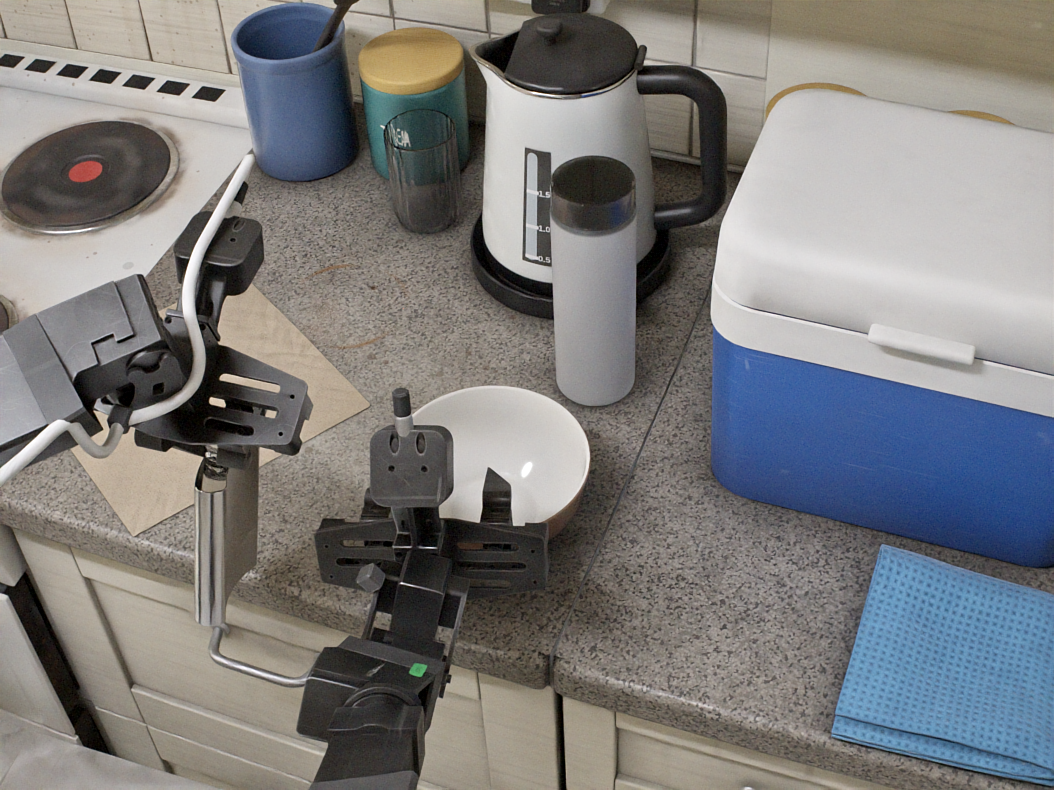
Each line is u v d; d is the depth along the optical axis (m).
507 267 1.283
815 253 0.948
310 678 0.766
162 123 1.556
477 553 0.943
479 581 1.086
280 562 1.105
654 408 1.203
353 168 1.451
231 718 1.334
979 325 0.927
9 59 1.628
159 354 0.788
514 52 1.186
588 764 1.143
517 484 1.140
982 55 1.243
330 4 1.462
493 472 1.028
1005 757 0.943
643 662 1.029
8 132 1.562
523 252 1.256
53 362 0.768
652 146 1.443
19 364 0.769
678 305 1.289
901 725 0.958
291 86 1.358
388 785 0.646
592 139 1.178
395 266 1.342
